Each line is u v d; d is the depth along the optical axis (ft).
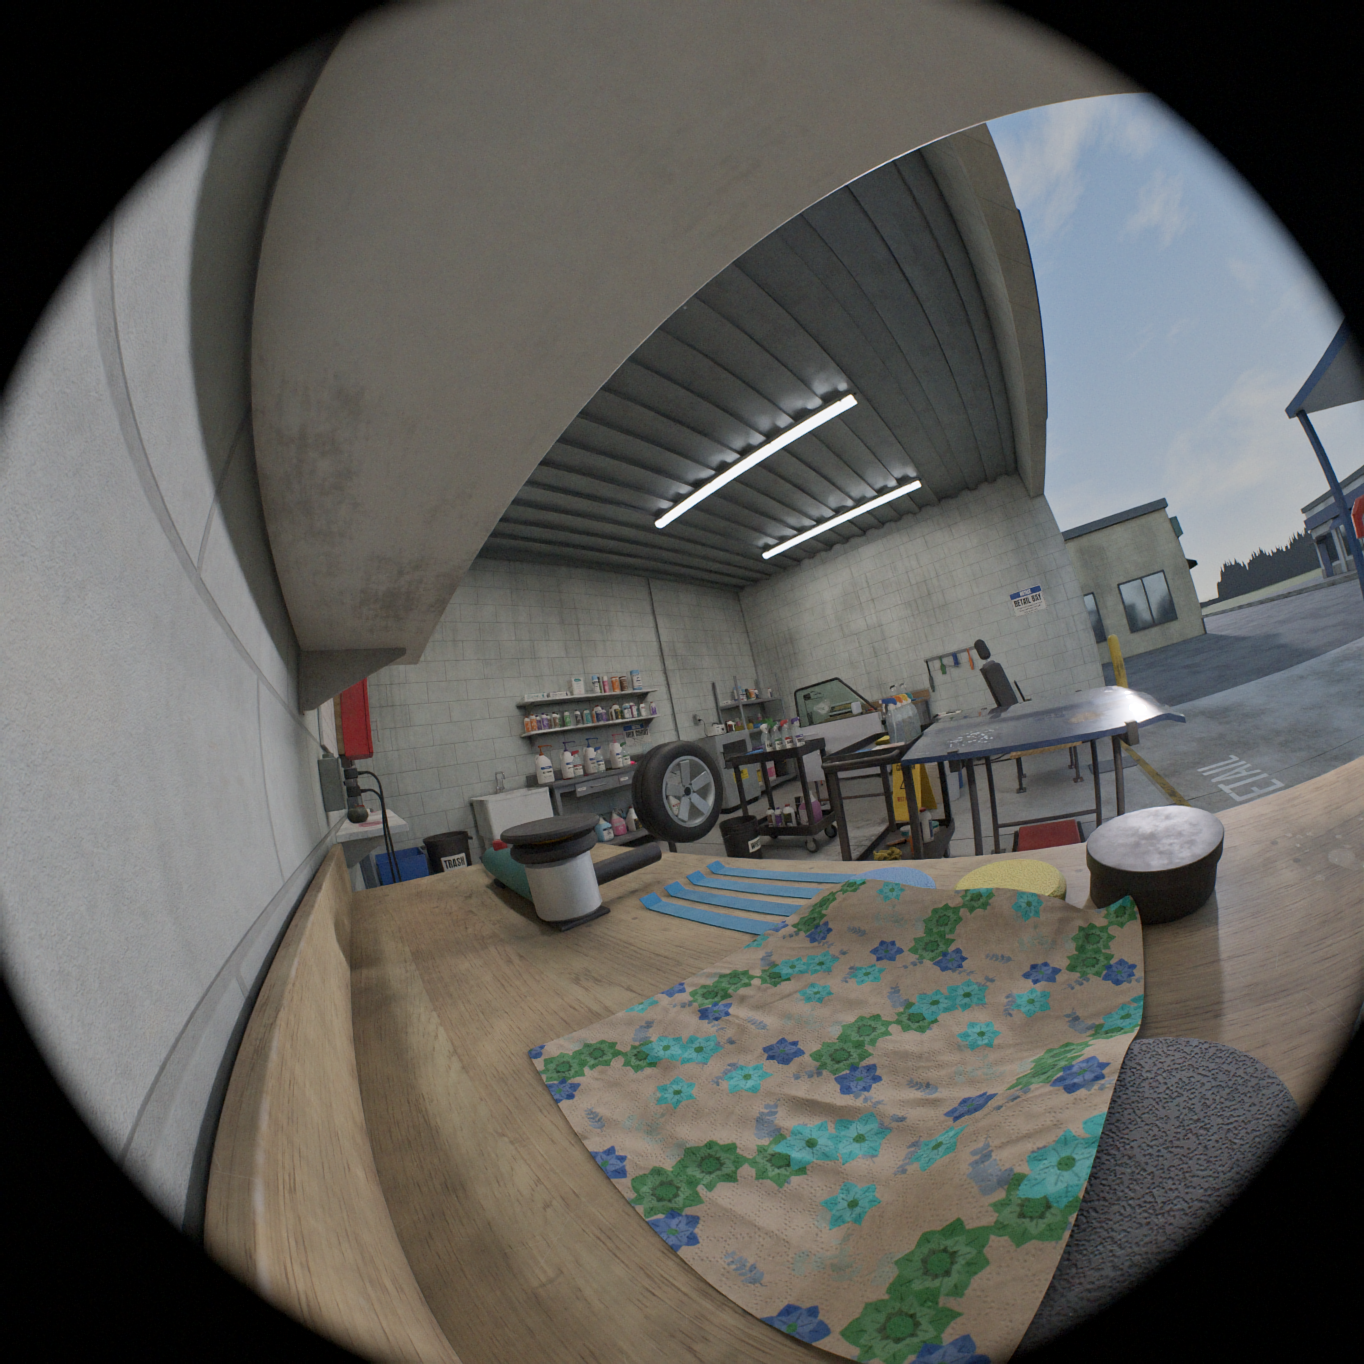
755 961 0.944
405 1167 0.248
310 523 0.848
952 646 15.861
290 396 0.453
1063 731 3.248
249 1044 0.182
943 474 13.055
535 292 0.498
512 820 10.458
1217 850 0.337
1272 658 6.233
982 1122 0.226
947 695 16.141
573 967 1.050
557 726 13.560
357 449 0.695
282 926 0.611
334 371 0.466
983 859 1.107
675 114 0.200
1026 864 0.840
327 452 0.652
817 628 20.568
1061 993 0.421
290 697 1.358
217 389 0.261
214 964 0.236
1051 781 8.573
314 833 1.492
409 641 2.026
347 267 0.282
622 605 17.671
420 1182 0.228
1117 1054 0.182
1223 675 8.693
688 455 10.866
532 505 11.453
